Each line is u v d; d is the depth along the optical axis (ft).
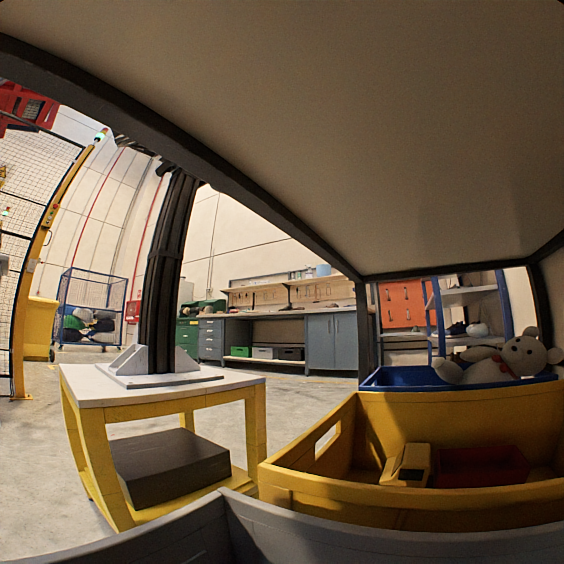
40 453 1.301
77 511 0.698
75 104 0.341
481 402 0.898
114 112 0.418
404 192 1.021
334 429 3.148
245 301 12.829
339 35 0.274
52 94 0.274
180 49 0.301
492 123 0.468
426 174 0.853
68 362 7.093
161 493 0.889
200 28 0.241
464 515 0.209
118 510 0.542
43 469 1.056
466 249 1.737
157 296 1.497
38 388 3.400
